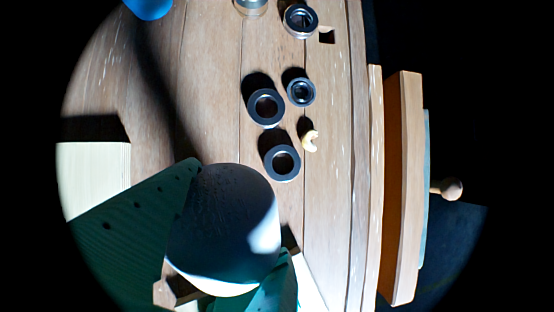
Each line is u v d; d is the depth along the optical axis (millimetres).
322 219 224
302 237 222
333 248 225
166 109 204
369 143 235
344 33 231
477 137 1010
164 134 204
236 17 215
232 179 84
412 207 240
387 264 261
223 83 212
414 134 242
